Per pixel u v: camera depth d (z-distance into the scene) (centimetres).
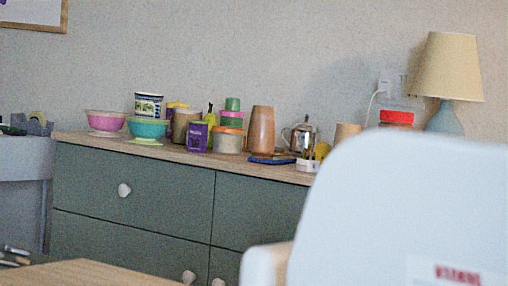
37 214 379.3
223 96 331.0
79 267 161.3
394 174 93.2
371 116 300.5
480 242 89.5
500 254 88.7
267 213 267.8
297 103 315.0
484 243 89.3
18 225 385.0
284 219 264.8
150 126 298.0
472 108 282.7
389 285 95.8
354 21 303.7
